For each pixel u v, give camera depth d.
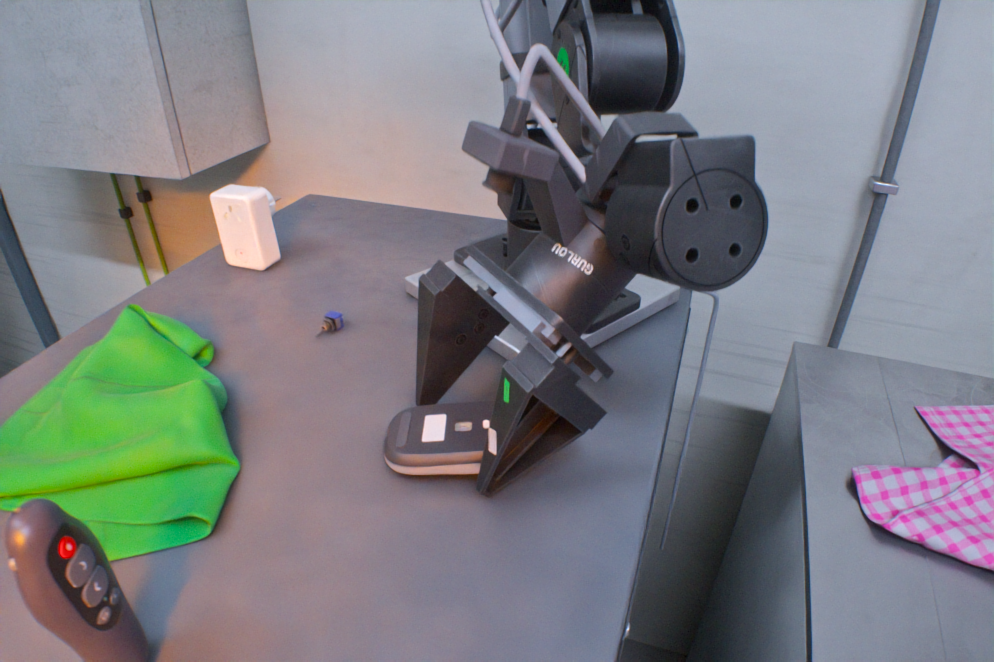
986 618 0.363
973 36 0.545
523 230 0.509
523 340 0.480
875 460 0.497
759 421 0.877
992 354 0.702
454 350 0.403
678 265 0.270
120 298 1.282
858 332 0.754
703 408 0.899
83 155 0.812
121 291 1.267
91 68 0.723
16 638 0.274
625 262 0.311
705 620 0.902
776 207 0.712
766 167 0.692
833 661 0.349
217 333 0.523
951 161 0.614
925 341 0.727
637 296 0.520
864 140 0.638
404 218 0.749
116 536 0.330
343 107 0.844
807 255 0.728
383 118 0.832
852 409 0.555
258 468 0.385
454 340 0.399
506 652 0.282
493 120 0.779
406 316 0.547
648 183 0.279
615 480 0.377
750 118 0.670
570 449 0.400
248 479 0.377
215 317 0.547
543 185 0.308
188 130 0.762
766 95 0.651
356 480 0.377
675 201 0.262
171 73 0.716
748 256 0.277
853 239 0.698
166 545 0.329
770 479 0.633
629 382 0.463
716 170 0.263
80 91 0.750
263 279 0.610
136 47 0.681
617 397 0.447
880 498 0.455
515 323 0.320
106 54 0.702
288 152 0.918
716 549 1.045
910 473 0.459
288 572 0.319
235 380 0.465
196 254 1.115
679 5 0.634
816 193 0.686
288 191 0.959
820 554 0.418
